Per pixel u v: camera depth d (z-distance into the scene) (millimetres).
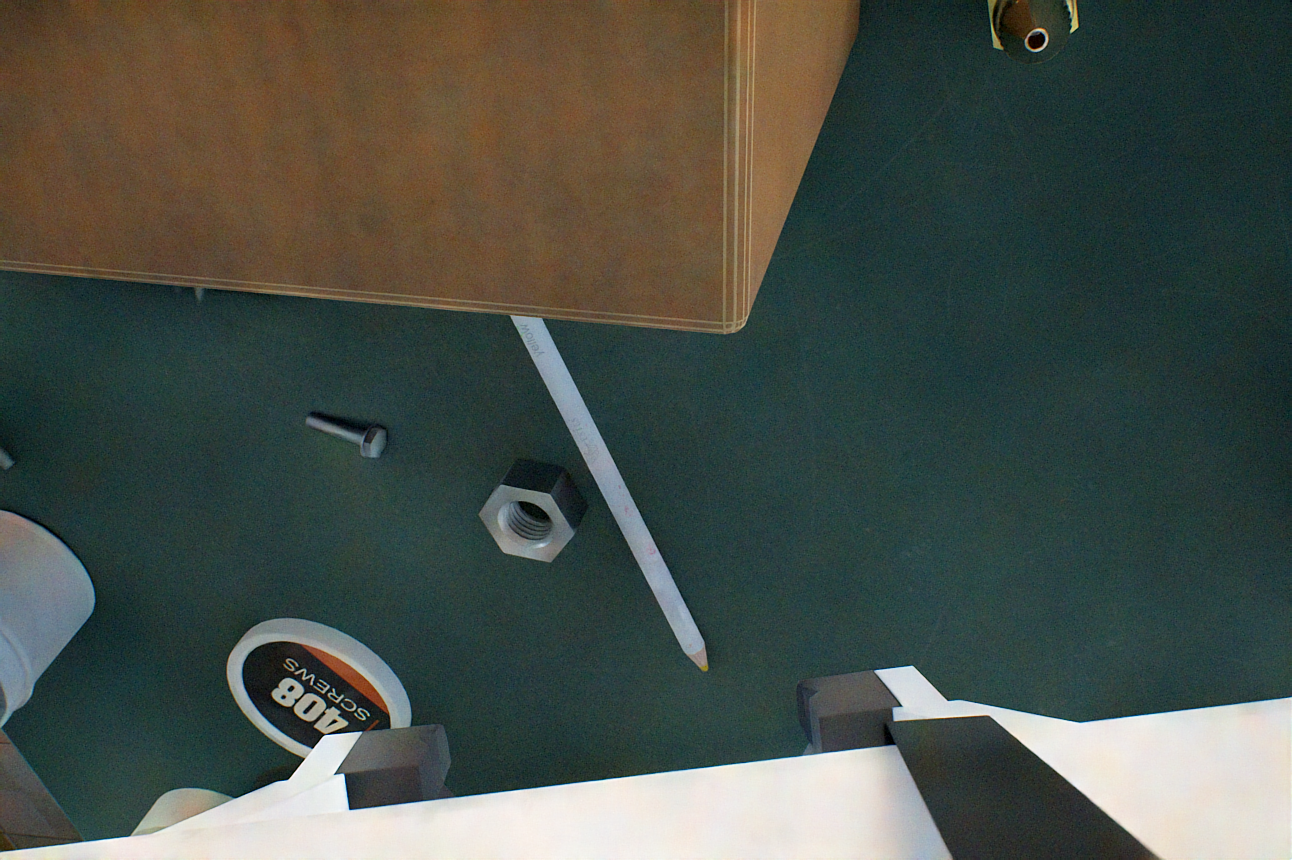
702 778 83
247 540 435
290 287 158
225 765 534
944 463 333
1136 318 292
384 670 455
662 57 125
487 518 372
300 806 113
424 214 145
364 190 145
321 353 370
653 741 442
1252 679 349
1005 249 290
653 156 132
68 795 591
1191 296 285
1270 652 341
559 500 363
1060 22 224
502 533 374
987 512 339
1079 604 350
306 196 148
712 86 126
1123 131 266
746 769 84
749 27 122
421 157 140
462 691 454
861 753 85
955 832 52
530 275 146
